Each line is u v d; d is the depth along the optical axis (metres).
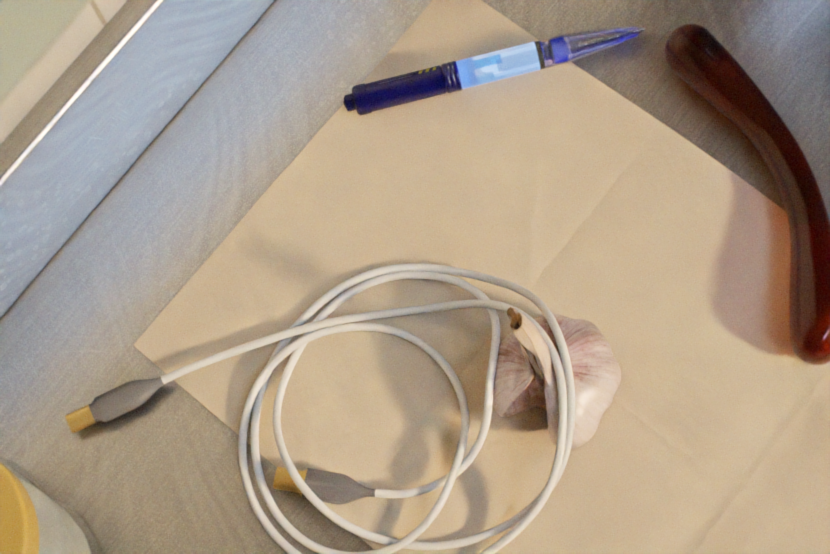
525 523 0.836
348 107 0.919
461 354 0.881
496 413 0.870
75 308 0.915
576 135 0.910
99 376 0.902
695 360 0.864
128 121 0.908
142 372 0.900
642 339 0.871
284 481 0.862
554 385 0.829
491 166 0.911
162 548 0.870
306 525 0.865
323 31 0.948
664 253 0.885
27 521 0.778
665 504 0.843
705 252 0.882
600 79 0.920
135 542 0.872
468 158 0.914
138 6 0.868
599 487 0.851
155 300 0.911
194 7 0.896
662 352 0.867
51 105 0.857
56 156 0.873
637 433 0.858
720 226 0.886
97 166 0.908
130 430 0.891
